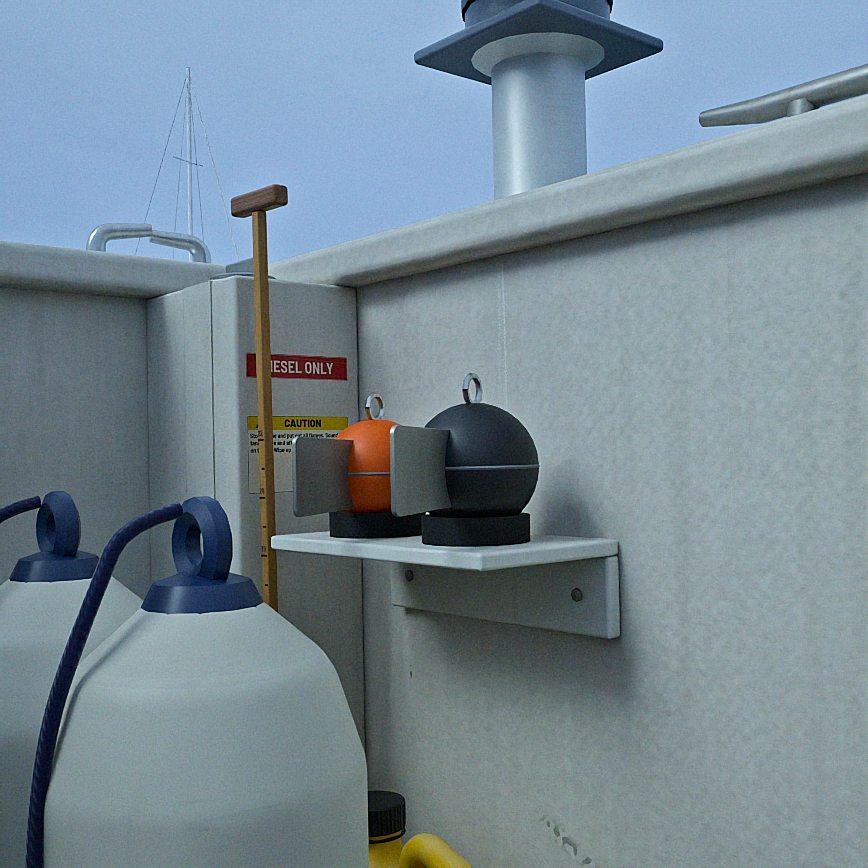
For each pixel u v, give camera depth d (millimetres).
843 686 653
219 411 967
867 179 640
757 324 698
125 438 1065
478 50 937
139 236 1151
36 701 604
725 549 717
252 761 468
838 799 656
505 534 754
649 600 766
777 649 688
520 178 921
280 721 480
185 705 467
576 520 819
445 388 936
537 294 850
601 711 801
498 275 884
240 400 947
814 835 669
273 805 466
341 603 1011
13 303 998
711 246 725
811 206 668
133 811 454
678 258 746
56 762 483
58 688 484
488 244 855
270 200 917
